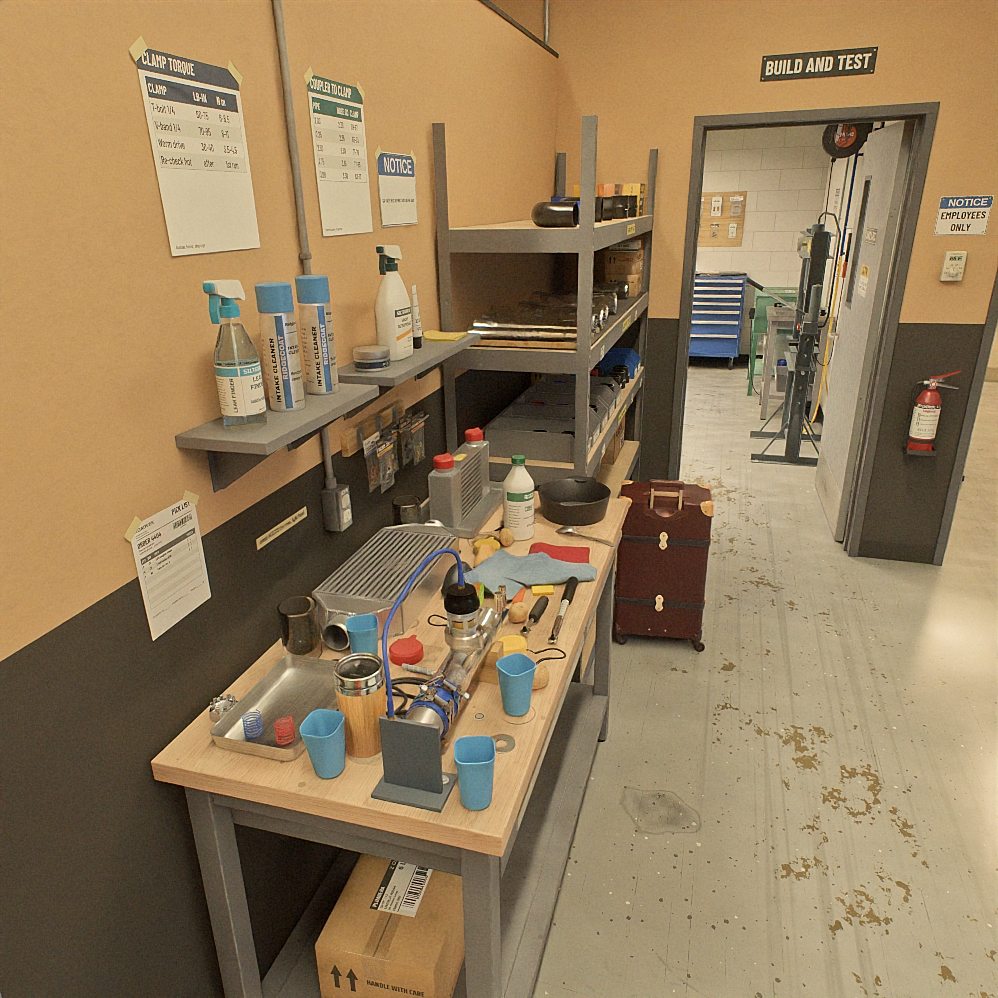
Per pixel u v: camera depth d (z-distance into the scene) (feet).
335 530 6.044
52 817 3.757
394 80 6.565
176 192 4.161
